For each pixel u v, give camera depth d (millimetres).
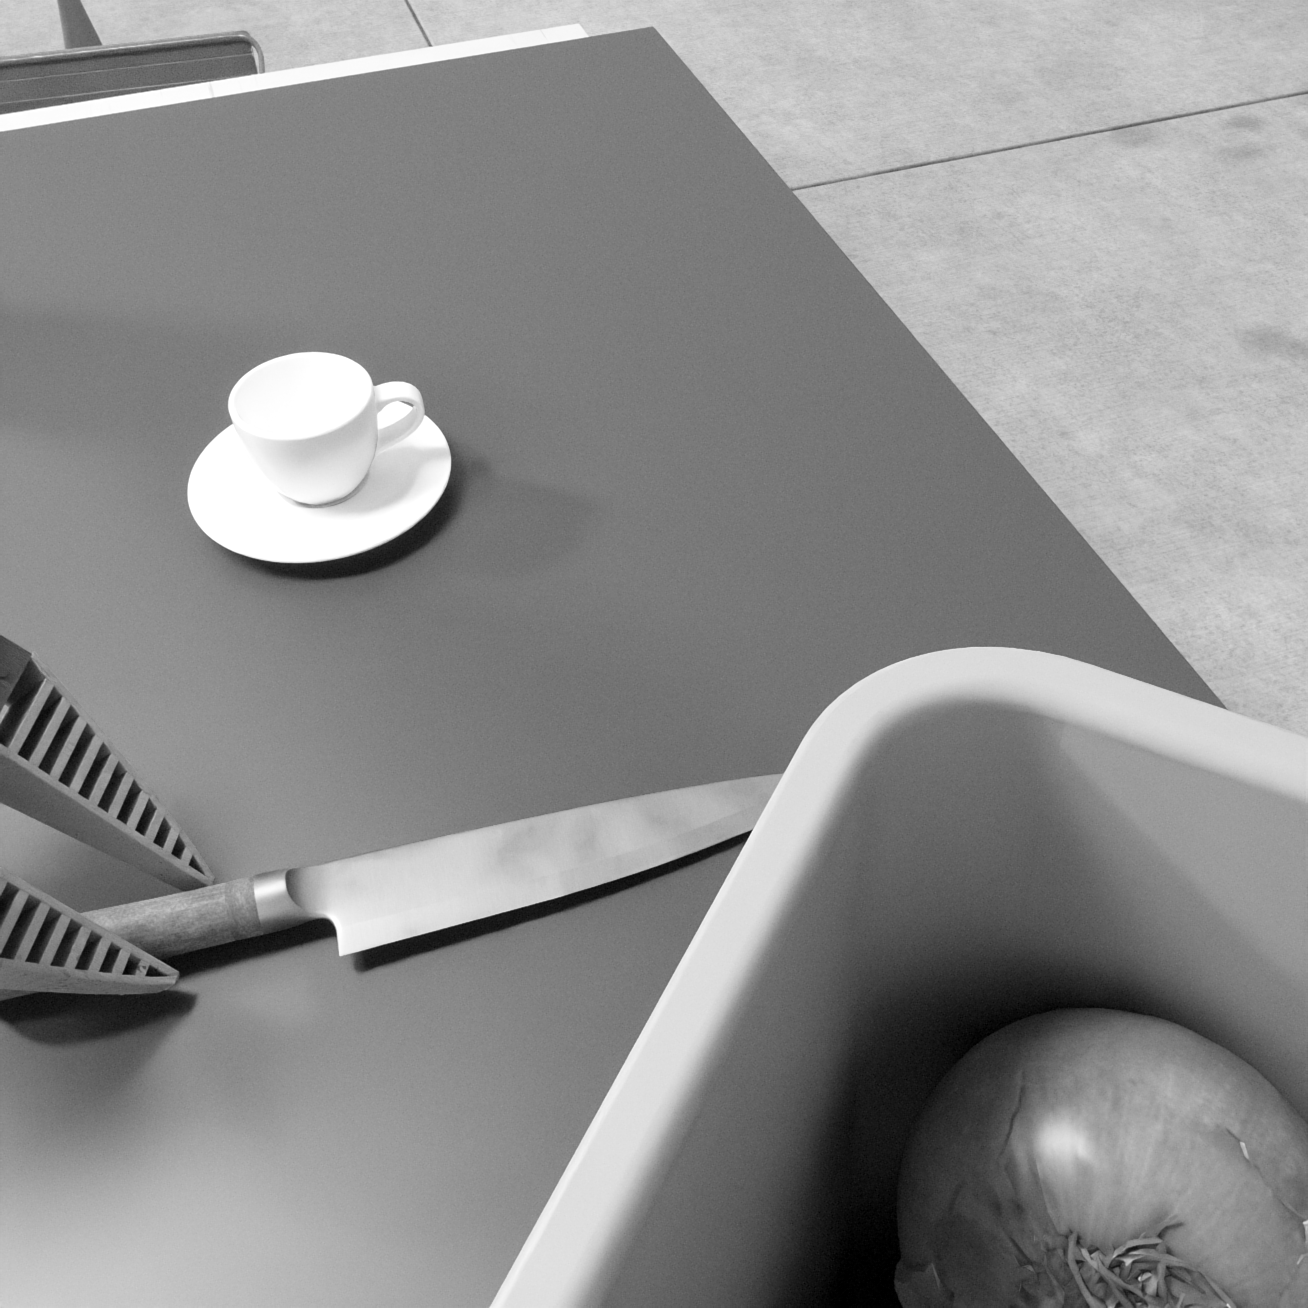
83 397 696
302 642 576
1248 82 2594
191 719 547
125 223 814
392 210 820
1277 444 1850
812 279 762
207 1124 432
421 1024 455
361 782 524
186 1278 400
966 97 2566
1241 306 2078
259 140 884
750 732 539
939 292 2115
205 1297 396
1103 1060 220
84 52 2173
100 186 845
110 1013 459
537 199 827
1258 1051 238
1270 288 2110
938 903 245
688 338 725
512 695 554
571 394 692
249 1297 396
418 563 608
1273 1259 201
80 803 447
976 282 2133
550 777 525
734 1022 172
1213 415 1895
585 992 462
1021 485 639
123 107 925
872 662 564
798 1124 228
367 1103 436
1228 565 1689
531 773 526
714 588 595
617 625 580
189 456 662
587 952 472
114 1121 433
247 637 578
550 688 556
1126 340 2021
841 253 781
